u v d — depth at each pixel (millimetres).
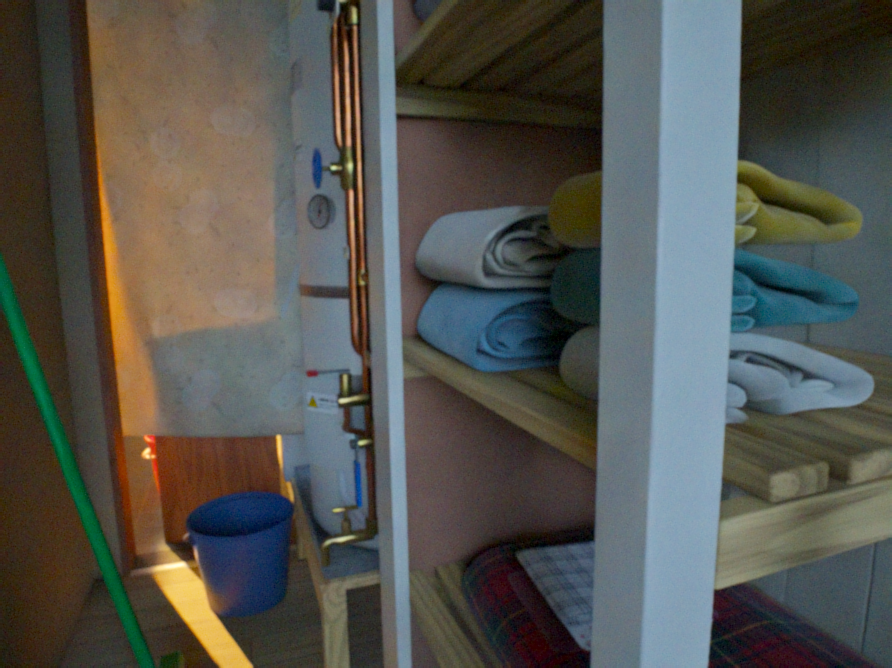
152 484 2161
